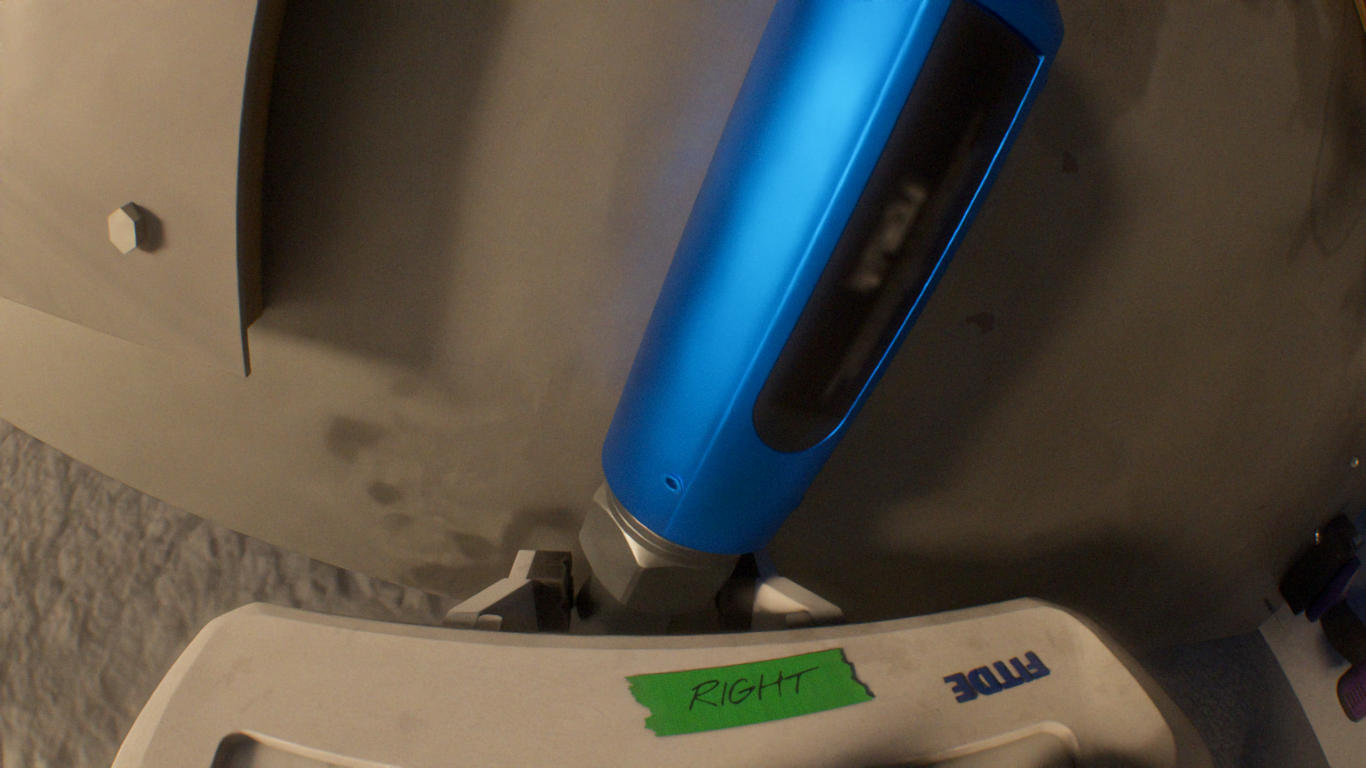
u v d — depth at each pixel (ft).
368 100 0.282
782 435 0.273
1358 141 0.250
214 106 0.201
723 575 0.374
